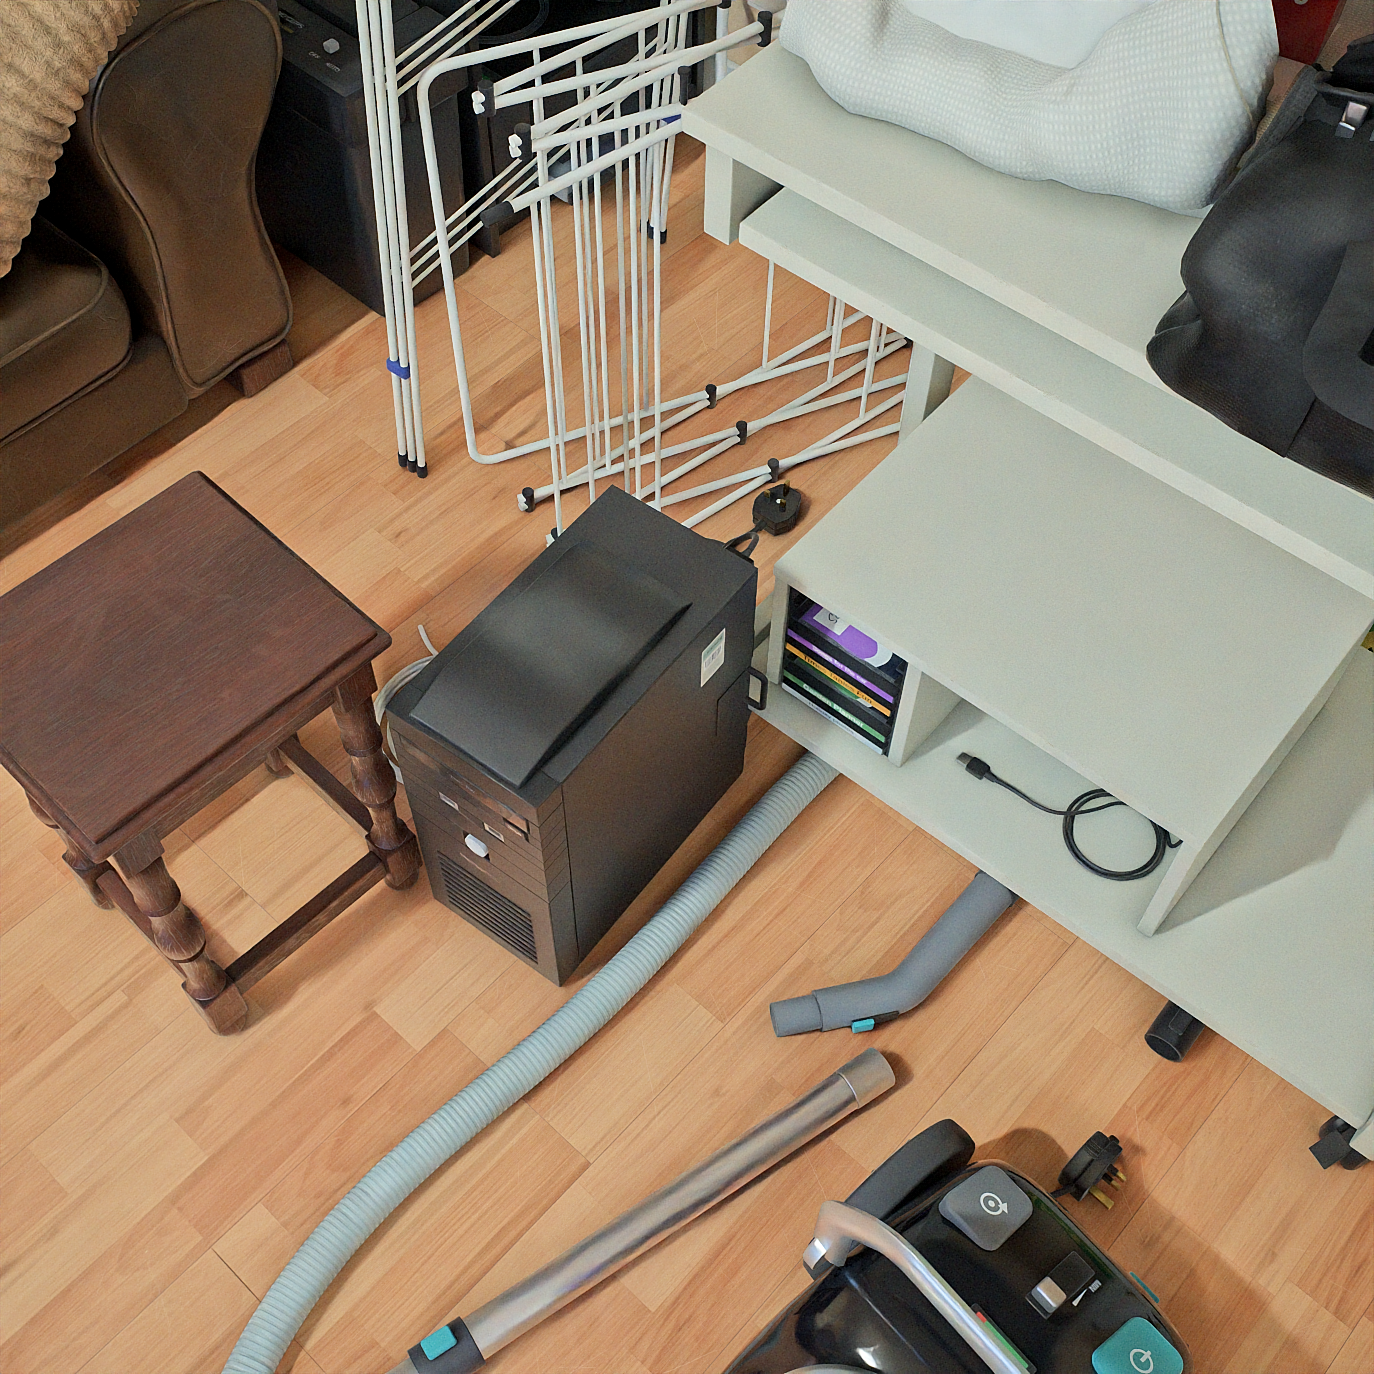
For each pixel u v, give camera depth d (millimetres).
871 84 1044
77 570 1291
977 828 1531
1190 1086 1494
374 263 1969
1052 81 1002
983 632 1432
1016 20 1033
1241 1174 1449
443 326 2045
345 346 2022
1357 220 825
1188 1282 1395
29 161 1510
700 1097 1483
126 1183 1432
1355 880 1504
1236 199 852
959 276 1003
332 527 1857
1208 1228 1422
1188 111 946
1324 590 1464
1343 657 1422
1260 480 986
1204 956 1459
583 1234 1412
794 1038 1516
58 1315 1368
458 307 2065
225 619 1266
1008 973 1556
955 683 1403
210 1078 1487
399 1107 1474
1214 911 1485
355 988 1539
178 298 1755
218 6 1584
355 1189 1397
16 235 1560
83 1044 1504
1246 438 1006
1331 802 1552
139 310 1782
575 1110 1474
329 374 1995
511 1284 1387
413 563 1829
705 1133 1464
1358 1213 1431
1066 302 971
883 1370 1130
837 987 1508
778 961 1560
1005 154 1024
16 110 1460
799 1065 1501
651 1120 1470
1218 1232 1420
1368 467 860
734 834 1597
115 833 1166
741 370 2008
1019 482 1532
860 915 1589
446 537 1851
